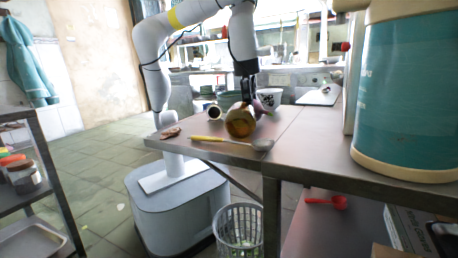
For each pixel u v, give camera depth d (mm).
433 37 247
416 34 255
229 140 476
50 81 2555
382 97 299
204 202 951
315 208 807
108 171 1785
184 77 2376
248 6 529
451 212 277
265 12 12200
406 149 292
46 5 2560
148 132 2742
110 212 1274
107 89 3306
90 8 2990
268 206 426
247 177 1545
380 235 670
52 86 2563
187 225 889
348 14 10792
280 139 494
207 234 973
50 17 2600
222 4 500
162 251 878
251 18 514
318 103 775
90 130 3035
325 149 426
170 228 847
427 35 250
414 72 265
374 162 325
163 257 883
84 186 1580
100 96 3217
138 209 859
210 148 474
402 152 296
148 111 3985
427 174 289
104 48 3210
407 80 271
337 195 818
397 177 306
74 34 2839
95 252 1004
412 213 665
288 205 1223
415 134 282
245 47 527
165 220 831
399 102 283
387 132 303
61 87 2755
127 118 3576
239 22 506
